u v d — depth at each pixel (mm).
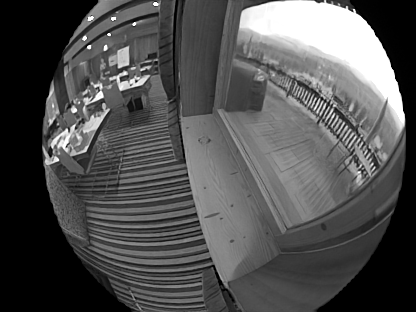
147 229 798
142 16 1537
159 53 622
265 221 480
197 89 853
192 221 995
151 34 3118
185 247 784
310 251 202
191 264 665
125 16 960
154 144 1603
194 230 931
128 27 1981
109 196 848
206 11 435
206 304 171
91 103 1047
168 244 760
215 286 343
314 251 184
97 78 2740
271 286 134
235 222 469
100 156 1159
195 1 352
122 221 732
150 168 1314
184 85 787
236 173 667
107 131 1566
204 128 907
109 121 1781
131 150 1428
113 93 1179
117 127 1701
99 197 756
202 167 661
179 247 769
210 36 588
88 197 637
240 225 460
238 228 449
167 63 714
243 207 528
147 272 440
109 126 1674
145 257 565
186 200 1144
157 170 1320
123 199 915
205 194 551
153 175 1258
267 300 76
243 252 365
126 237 626
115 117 1909
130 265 402
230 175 652
